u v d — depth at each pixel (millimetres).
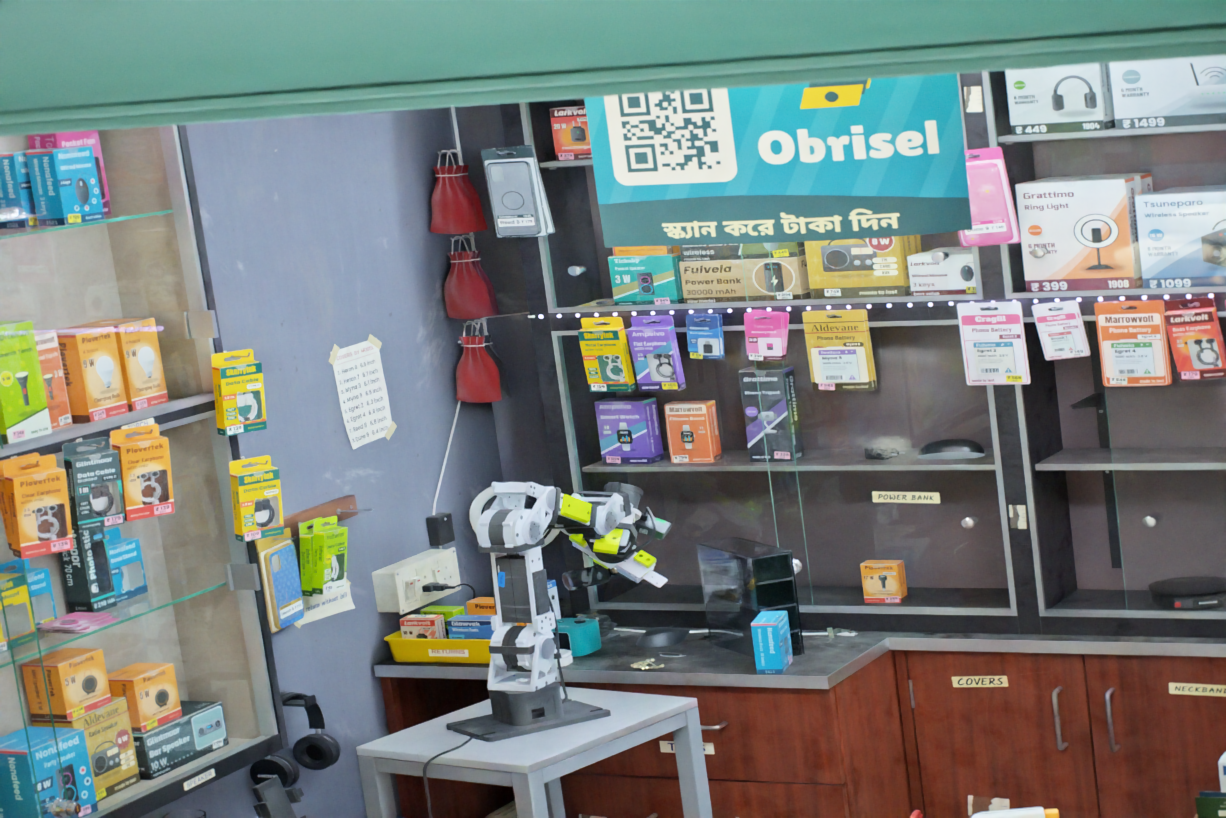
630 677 4582
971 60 735
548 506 4314
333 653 4672
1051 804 4652
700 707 4560
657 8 551
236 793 4412
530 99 789
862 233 1937
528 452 5167
